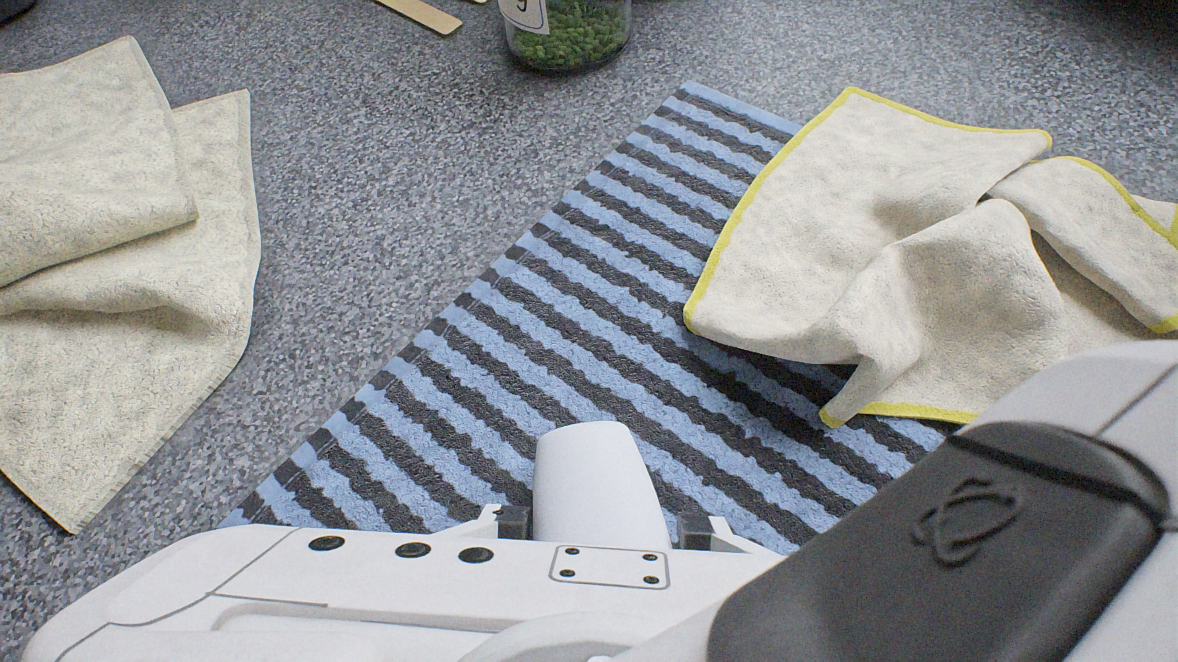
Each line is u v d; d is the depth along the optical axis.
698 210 0.286
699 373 0.244
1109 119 0.296
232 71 0.385
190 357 0.272
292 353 0.273
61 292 0.280
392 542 0.152
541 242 0.286
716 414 0.235
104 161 0.317
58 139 0.347
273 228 0.313
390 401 0.251
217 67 0.388
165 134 0.344
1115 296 0.237
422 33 0.386
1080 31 0.329
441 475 0.233
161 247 0.305
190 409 0.260
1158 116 0.294
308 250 0.303
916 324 0.227
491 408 0.245
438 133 0.337
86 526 0.241
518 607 0.125
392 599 0.126
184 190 0.318
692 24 0.364
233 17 0.416
